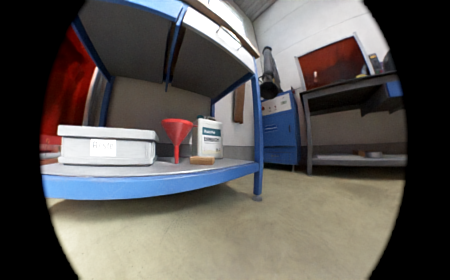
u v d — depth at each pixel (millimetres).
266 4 1442
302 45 1120
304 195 423
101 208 193
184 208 388
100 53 158
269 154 1210
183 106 808
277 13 1360
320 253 114
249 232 260
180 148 787
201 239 232
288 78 1480
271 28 1597
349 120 687
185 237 230
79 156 109
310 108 1031
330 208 246
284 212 330
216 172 298
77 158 101
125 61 268
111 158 188
